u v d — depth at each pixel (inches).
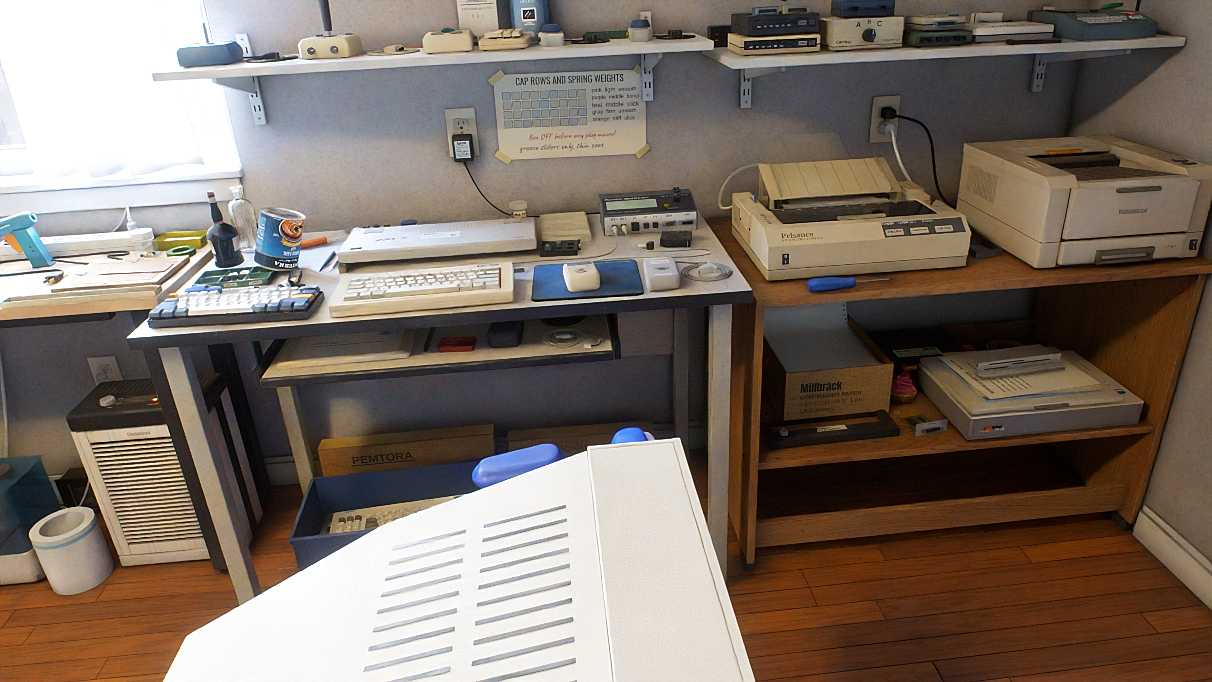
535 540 15.15
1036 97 79.51
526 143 76.43
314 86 72.64
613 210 71.26
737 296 58.54
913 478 85.27
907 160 80.96
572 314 57.87
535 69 73.89
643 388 88.98
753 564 73.18
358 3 70.15
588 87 74.83
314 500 79.07
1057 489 74.79
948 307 88.45
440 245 65.83
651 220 71.03
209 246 73.93
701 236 70.29
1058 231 62.40
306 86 72.57
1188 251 64.26
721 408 63.88
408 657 13.18
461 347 60.89
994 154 68.64
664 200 72.38
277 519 83.45
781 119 78.01
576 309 57.74
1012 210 66.20
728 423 64.53
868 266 63.89
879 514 73.19
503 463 49.96
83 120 67.41
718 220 79.70
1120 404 70.15
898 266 64.15
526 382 87.27
